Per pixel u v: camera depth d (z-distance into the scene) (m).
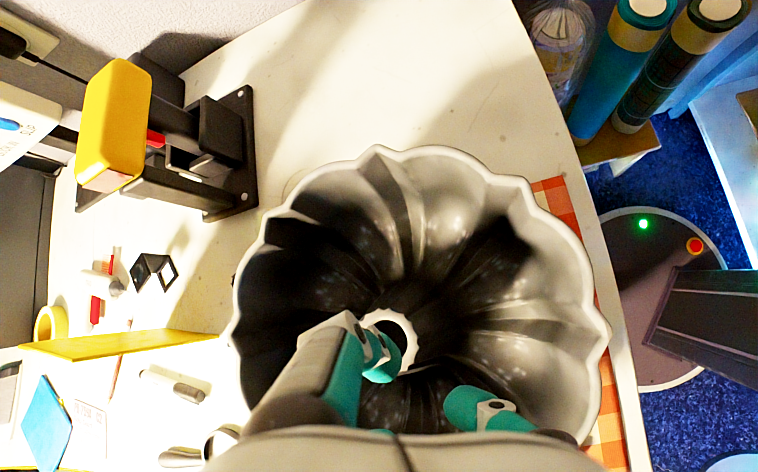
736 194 0.757
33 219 0.545
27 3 0.307
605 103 0.567
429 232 0.286
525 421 0.086
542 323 0.236
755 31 0.606
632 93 0.625
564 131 0.270
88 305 0.443
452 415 0.110
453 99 0.308
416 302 0.216
